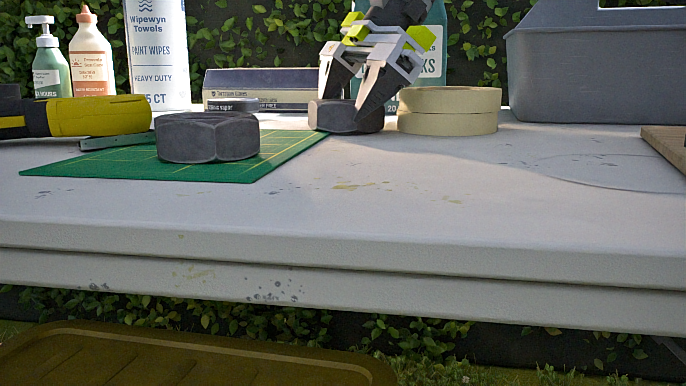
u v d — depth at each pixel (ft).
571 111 2.252
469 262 0.829
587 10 2.475
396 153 1.583
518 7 4.158
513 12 4.173
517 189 1.133
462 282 0.856
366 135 1.969
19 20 4.812
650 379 4.657
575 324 0.835
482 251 0.821
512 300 0.843
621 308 0.814
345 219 0.929
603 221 0.906
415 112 1.984
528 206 1.002
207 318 5.045
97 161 1.442
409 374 4.492
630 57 2.139
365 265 0.863
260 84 2.862
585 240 0.812
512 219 0.921
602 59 2.163
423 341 4.857
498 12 4.120
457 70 4.348
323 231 0.872
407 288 0.872
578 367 4.718
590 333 4.629
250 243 0.892
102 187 1.182
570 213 0.954
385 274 0.879
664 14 2.410
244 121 1.426
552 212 0.961
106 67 3.224
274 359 2.608
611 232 0.848
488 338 4.814
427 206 1.007
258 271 0.918
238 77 2.893
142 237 0.929
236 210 0.991
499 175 1.271
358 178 1.251
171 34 2.935
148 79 2.940
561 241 0.808
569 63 2.195
